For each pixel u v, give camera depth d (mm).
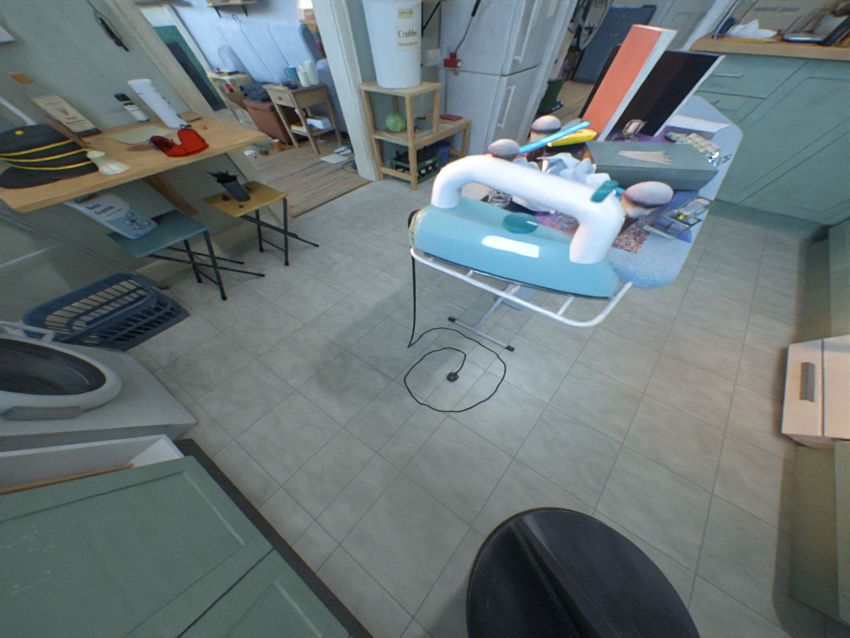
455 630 648
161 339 1185
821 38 1053
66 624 348
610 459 874
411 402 998
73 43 795
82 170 710
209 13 2898
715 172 375
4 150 621
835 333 997
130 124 975
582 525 746
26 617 334
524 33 1499
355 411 979
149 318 1115
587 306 1279
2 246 954
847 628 644
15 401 555
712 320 1219
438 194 279
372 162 1937
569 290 290
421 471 858
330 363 1103
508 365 1089
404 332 1195
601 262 251
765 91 1194
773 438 908
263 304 1307
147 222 989
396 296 1331
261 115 2348
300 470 863
